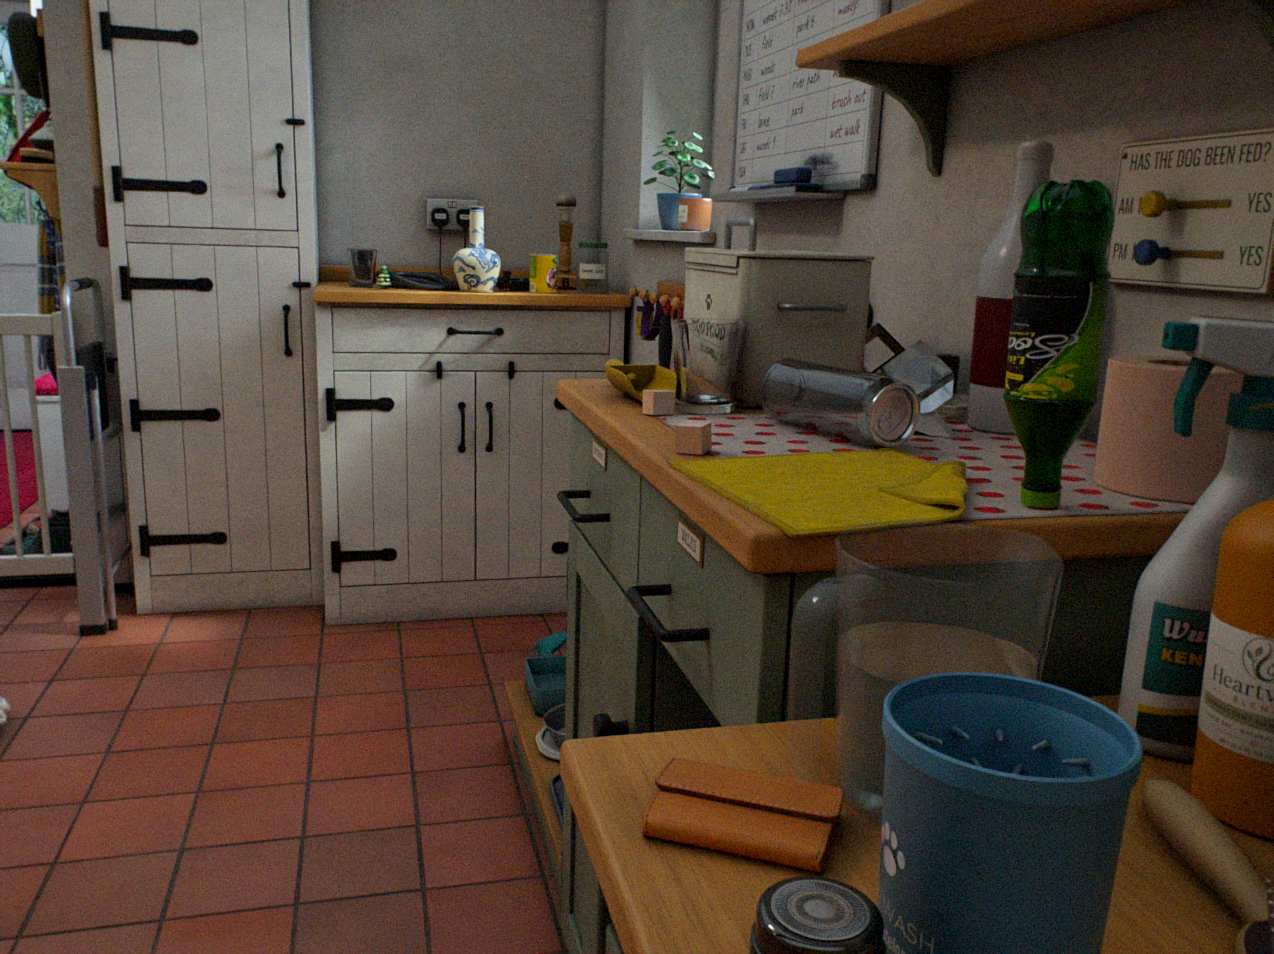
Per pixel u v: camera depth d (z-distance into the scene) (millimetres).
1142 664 669
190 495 2927
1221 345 625
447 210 3145
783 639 742
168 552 2947
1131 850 569
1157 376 811
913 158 1428
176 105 2708
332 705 2447
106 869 1812
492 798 2071
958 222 1324
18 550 3071
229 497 2953
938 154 1354
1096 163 1075
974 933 393
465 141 3148
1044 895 384
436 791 2090
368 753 2231
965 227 1309
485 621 2996
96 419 2721
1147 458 824
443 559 2961
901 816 409
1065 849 380
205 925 1676
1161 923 509
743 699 777
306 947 1633
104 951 1612
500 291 2915
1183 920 512
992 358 1076
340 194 3099
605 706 1269
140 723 2333
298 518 3010
